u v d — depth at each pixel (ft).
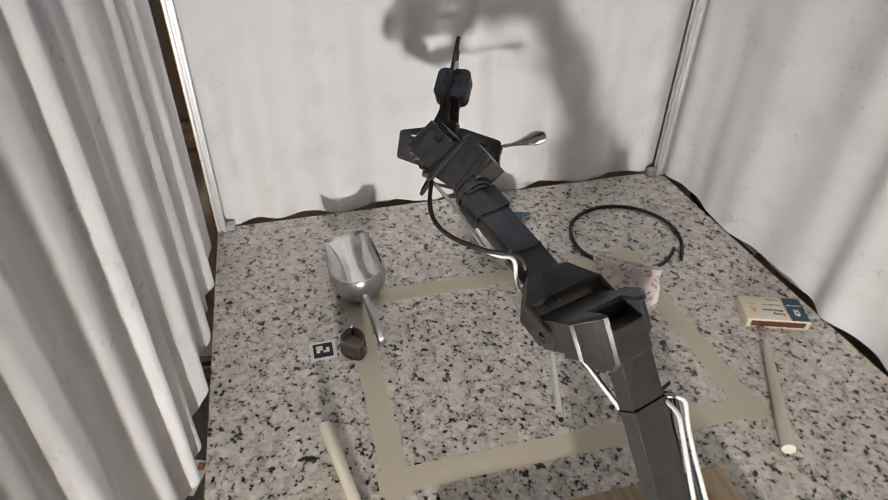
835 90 3.645
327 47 4.094
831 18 3.589
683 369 3.527
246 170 4.503
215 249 6.197
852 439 3.161
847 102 3.557
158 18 4.889
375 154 4.696
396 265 4.278
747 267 4.285
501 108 4.699
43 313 1.627
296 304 3.949
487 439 3.138
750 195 4.366
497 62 4.491
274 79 4.170
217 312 3.885
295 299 3.988
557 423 3.220
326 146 4.485
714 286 4.118
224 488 2.914
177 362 3.037
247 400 3.330
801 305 3.973
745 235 4.499
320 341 3.686
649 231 4.627
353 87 4.308
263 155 4.418
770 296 4.041
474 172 2.402
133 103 2.798
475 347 3.653
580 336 1.916
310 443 3.113
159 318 2.842
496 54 4.456
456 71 2.850
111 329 2.072
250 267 4.251
